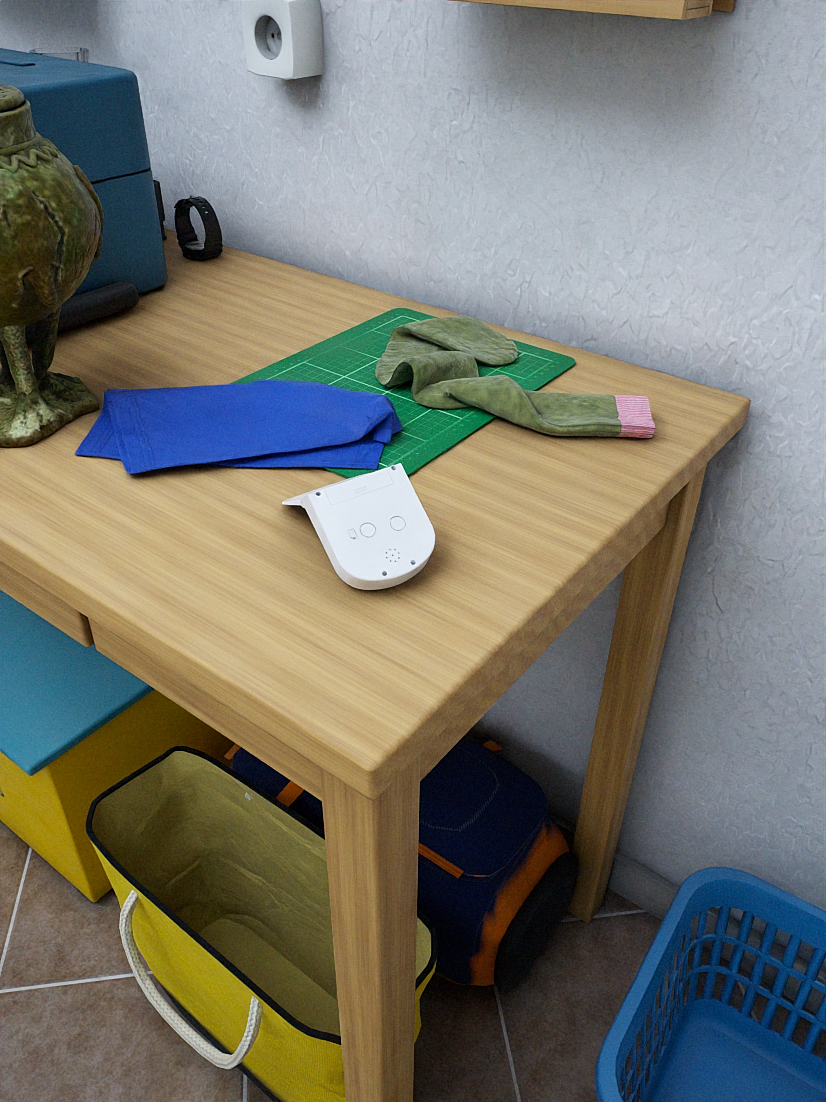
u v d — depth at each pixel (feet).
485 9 2.589
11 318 2.137
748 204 2.401
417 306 3.141
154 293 3.195
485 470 2.233
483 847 3.417
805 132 2.239
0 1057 3.493
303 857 3.326
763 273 2.462
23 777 3.711
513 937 3.420
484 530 2.018
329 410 2.329
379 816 1.705
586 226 2.714
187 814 3.636
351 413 2.309
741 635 3.073
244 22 2.956
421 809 3.528
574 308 2.871
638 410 2.414
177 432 2.329
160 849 3.605
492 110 2.723
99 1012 3.641
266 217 3.514
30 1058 3.492
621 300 2.758
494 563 1.917
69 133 2.711
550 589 1.848
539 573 1.891
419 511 1.850
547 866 3.674
